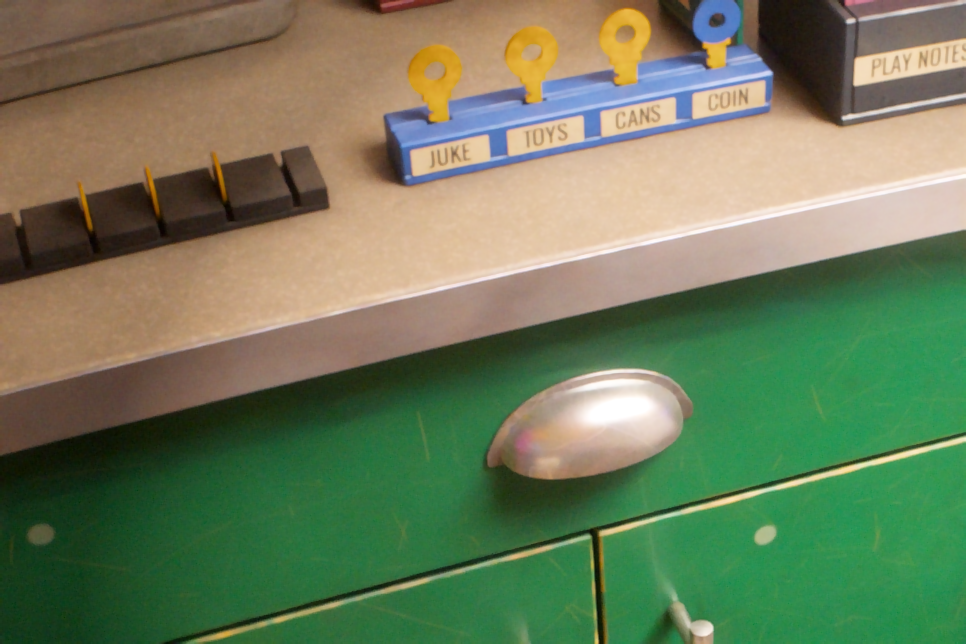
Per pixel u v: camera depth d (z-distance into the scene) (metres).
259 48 0.968
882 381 0.996
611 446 0.918
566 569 0.995
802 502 1.031
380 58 0.960
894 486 1.051
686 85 0.899
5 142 0.903
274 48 0.968
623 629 1.040
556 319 0.856
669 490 0.987
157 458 0.850
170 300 0.809
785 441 0.997
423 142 0.861
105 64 0.936
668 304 0.909
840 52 0.891
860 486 1.040
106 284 0.817
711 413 0.964
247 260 0.831
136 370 0.786
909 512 1.069
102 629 0.900
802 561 1.061
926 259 0.953
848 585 1.088
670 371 0.936
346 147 0.898
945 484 1.065
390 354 0.832
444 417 0.900
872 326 0.968
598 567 1.008
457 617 0.987
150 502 0.864
